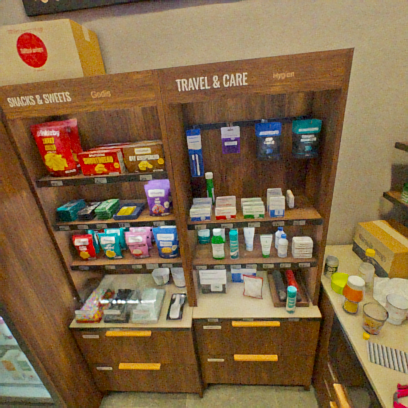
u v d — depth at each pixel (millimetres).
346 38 1118
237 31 1134
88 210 1305
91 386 1602
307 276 1460
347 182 1408
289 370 1543
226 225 1220
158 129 1327
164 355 1466
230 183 1433
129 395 1726
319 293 1418
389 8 1062
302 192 1427
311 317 1324
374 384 858
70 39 946
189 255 1296
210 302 1479
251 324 1356
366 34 1107
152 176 1135
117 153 1138
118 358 1509
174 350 1440
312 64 888
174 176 1110
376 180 1392
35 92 994
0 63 979
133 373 1567
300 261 1295
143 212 1341
